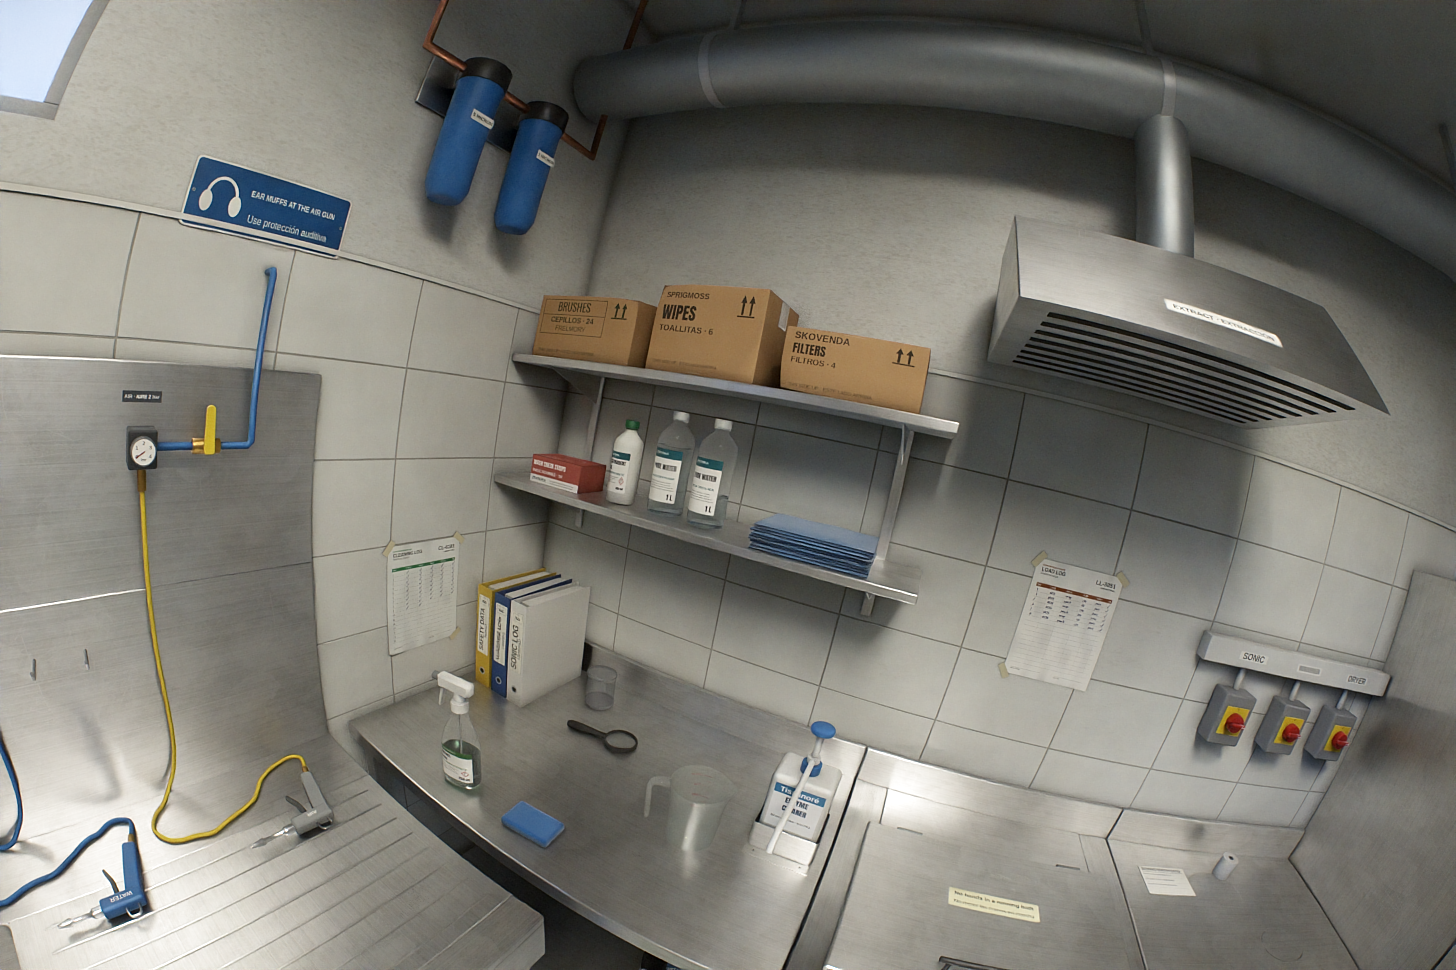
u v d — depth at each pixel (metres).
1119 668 0.939
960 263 1.034
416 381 0.984
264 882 0.463
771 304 0.999
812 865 0.861
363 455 0.902
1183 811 0.851
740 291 1.004
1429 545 0.537
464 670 1.288
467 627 1.278
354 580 0.929
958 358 1.056
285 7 0.414
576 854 0.787
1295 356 0.437
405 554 1.049
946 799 1.088
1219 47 0.608
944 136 1.012
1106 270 0.592
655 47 0.967
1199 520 0.857
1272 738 0.712
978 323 1.032
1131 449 0.917
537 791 0.929
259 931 0.379
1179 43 0.677
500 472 1.290
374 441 0.920
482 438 1.205
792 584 1.234
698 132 1.255
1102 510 0.951
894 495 1.122
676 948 0.625
